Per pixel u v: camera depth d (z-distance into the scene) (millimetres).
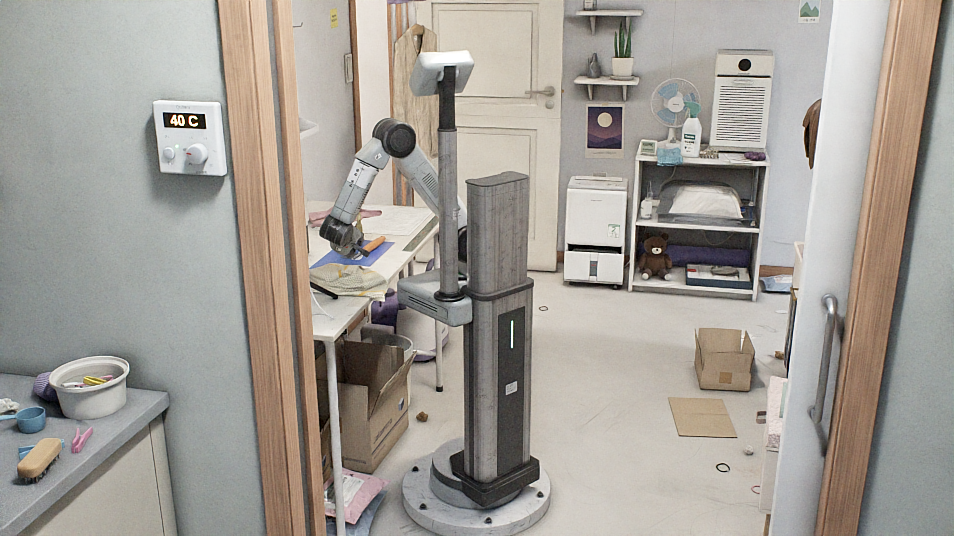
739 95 4365
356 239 2585
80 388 1584
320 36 3591
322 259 2846
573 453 3134
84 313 1714
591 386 3624
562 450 3153
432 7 4632
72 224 1655
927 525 1453
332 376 2410
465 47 4653
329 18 3667
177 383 1715
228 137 1524
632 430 3285
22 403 1679
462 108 4758
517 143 4751
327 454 2953
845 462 1440
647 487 2931
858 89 1323
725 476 2992
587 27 4668
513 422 2679
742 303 4490
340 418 2970
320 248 2964
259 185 1527
